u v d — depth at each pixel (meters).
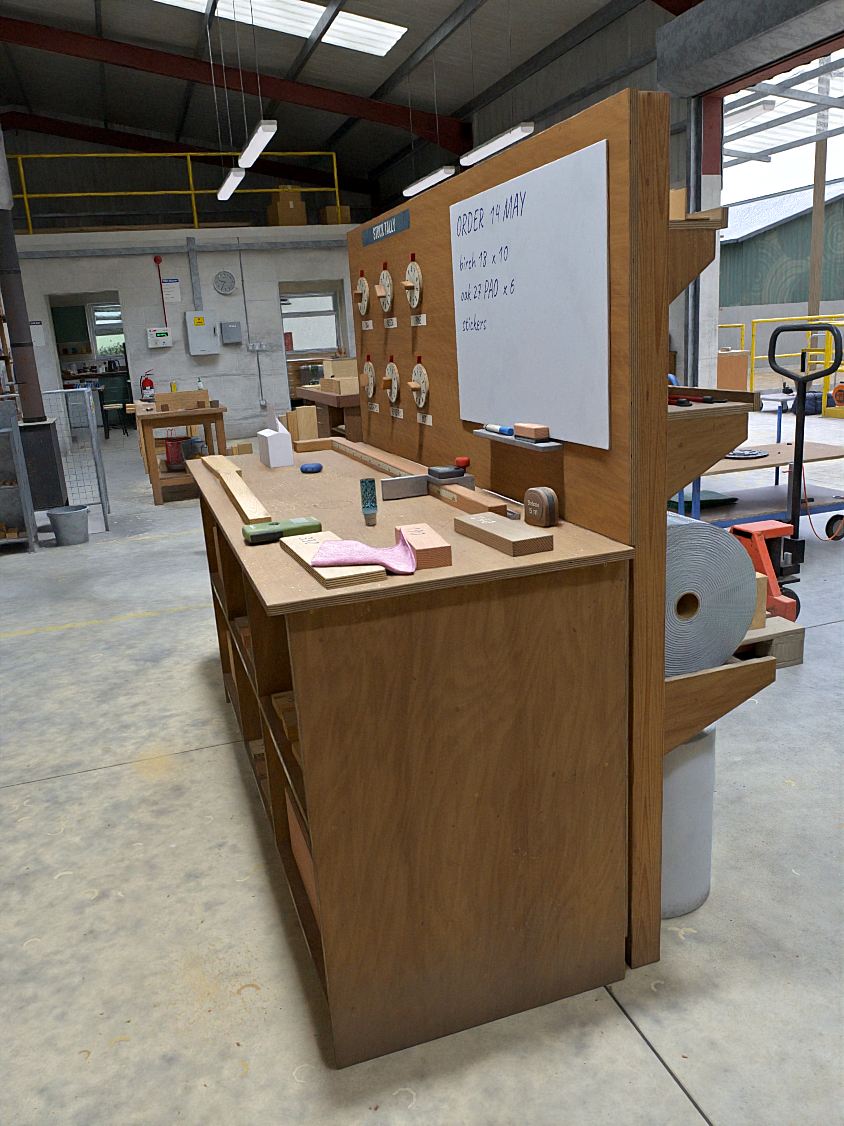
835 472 6.813
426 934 1.559
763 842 2.159
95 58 10.362
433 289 2.241
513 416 1.870
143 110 13.761
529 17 8.717
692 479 1.586
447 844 1.528
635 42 8.197
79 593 4.796
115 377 14.986
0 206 5.941
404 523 1.792
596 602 1.509
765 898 1.953
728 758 2.577
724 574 1.756
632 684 1.598
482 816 1.538
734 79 6.583
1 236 5.992
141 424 9.098
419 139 13.433
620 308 1.423
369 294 2.807
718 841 2.177
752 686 1.747
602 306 1.464
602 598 1.511
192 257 11.155
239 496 2.043
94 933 1.983
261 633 1.945
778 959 1.766
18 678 3.589
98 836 2.381
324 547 1.494
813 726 2.737
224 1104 1.512
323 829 1.443
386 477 2.370
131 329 11.173
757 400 1.591
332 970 1.514
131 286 11.054
